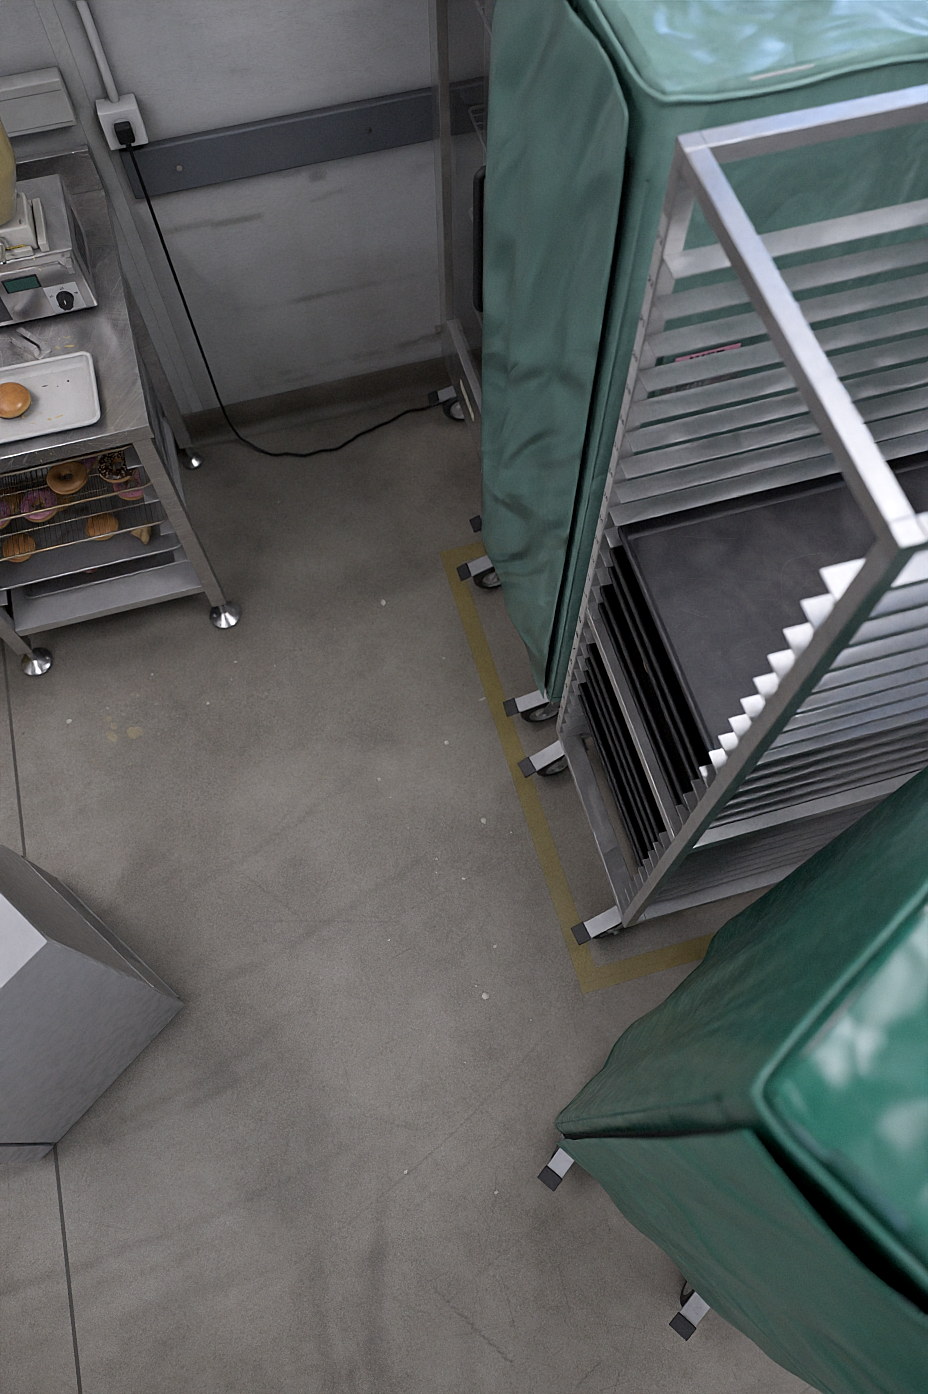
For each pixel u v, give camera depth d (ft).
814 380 2.901
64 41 6.491
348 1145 7.389
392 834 8.377
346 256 8.637
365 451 10.038
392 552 9.537
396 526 9.660
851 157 3.848
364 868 8.258
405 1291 6.996
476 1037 7.696
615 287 4.214
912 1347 2.253
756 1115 2.160
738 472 5.031
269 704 8.886
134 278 8.241
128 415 6.524
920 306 4.833
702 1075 2.795
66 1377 6.805
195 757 8.683
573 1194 7.239
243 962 7.950
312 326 9.232
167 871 8.264
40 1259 7.100
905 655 3.915
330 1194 7.255
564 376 5.068
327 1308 6.958
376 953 7.969
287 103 7.280
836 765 5.044
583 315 4.494
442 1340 6.873
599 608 5.992
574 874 8.220
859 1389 3.399
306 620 9.238
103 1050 6.944
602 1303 6.955
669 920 8.055
